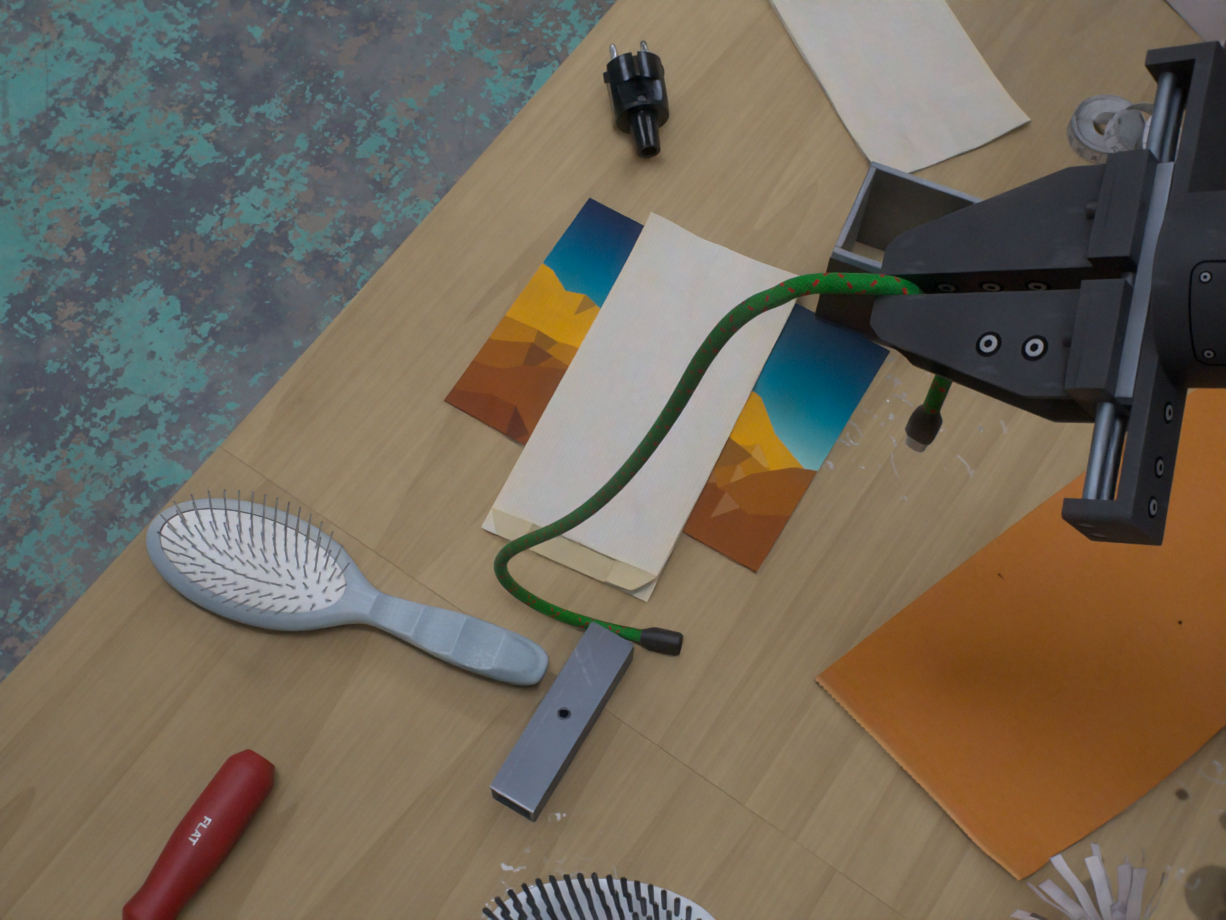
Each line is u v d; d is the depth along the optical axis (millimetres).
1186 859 856
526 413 951
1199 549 908
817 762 872
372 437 945
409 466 938
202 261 2031
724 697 885
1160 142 518
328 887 841
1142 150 506
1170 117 529
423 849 849
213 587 883
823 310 968
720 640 899
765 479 937
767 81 1052
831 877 848
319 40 2171
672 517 919
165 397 1954
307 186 2079
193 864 821
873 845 855
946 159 1028
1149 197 507
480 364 963
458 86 2146
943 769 866
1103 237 503
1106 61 1062
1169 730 876
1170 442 498
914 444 653
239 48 2162
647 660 893
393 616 881
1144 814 865
